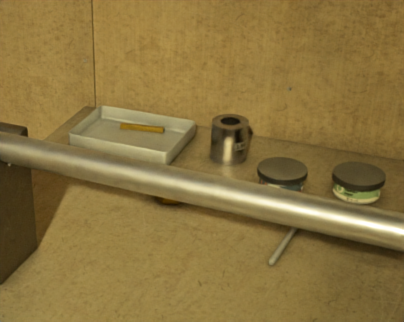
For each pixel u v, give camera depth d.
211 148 1.293
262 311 0.943
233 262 1.037
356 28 1.207
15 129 0.995
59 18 1.489
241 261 1.038
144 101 1.476
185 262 1.044
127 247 1.086
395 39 1.184
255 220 1.125
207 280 1.005
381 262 1.015
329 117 1.298
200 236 1.098
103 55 1.476
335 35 1.229
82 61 1.508
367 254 1.032
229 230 1.106
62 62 1.534
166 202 1.180
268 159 1.212
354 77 1.245
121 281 1.016
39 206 1.202
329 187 1.194
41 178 1.283
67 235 1.124
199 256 1.054
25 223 1.050
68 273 1.040
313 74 1.278
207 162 1.294
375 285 0.973
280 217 0.788
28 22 1.532
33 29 1.533
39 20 1.516
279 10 1.257
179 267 1.035
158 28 1.388
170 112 1.457
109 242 1.100
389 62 1.205
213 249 1.067
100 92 1.520
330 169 1.244
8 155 0.948
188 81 1.406
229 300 0.966
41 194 1.236
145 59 1.432
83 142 1.353
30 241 1.074
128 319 0.947
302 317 0.928
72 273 1.039
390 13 1.171
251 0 1.274
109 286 1.008
